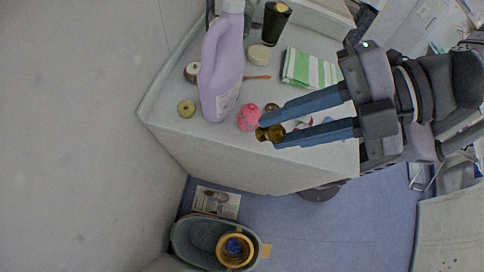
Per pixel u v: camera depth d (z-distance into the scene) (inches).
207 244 38.37
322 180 20.37
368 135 5.61
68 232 6.98
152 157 20.63
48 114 5.31
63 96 6.16
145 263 21.79
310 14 23.60
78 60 6.46
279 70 20.66
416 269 32.60
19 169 3.45
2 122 2.22
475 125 7.94
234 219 41.88
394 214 46.71
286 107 8.23
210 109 14.46
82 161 8.76
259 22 23.61
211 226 40.32
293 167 17.97
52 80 5.04
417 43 54.70
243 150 16.45
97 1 5.71
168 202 30.76
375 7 50.28
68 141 7.23
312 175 19.23
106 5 6.56
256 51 20.14
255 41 22.43
